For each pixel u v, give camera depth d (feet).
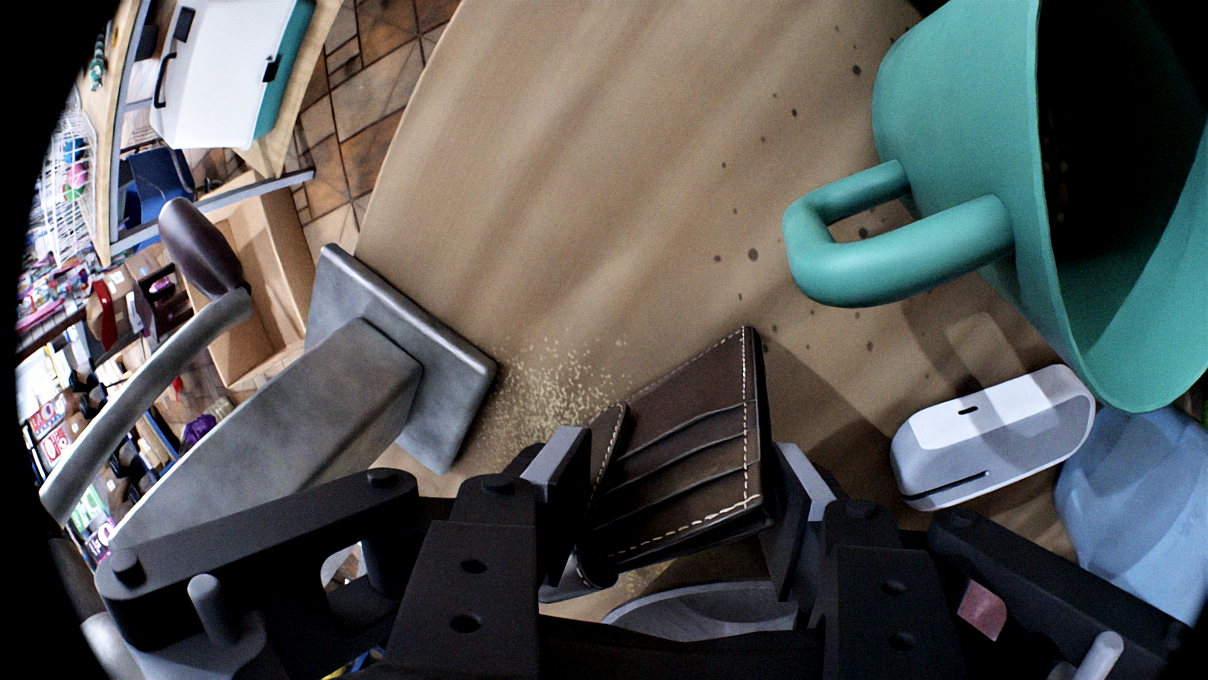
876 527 0.199
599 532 0.359
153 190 2.874
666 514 0.322
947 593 0.180
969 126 0.176
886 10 0.329
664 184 0.462
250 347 4.385
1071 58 0.213
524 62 0.426
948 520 0.197
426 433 0.626
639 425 0.455
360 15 2.872
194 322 0.397
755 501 0.269
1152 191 0.183
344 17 2.884
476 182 0.494
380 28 2.927
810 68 0.380
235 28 1.724
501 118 0.458
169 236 0.437
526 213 0.501
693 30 0.385
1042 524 0.547
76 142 0.896
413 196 0.514
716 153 0.439
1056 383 0.399
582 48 0.411
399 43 2.984
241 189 2.735
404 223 0.532
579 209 0.489
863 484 0.571
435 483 0.725
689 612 0.735
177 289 5.000
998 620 0.411
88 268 3.721
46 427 2.253
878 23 0.339
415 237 0.538
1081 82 0.224
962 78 0.171
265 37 2.058
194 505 0.254
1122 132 0.201
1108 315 0.225
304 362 0.449
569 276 0.524
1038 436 0.401
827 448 0.557
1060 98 0.261
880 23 0.338
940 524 0.194
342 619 0.172
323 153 3.535
